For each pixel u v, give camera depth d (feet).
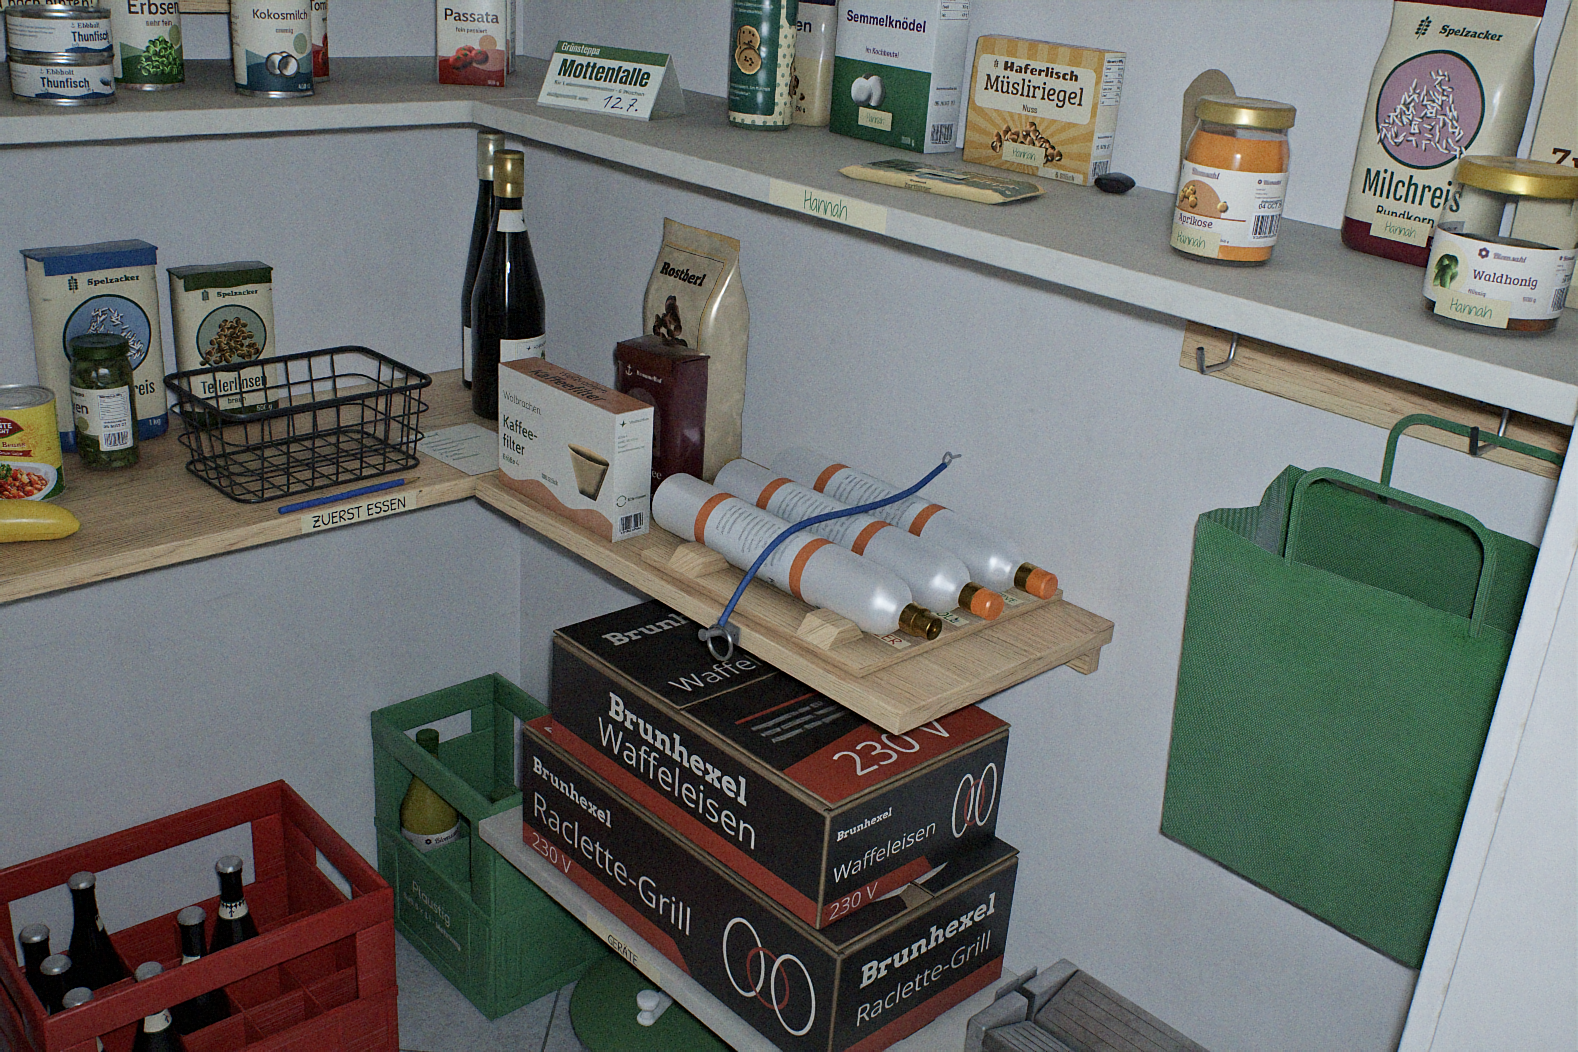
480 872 6.435
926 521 4.854
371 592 6.762
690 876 5.110
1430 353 2.834
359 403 5.793
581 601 6.965
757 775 4.732
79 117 4.176
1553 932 2.485
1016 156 4.389
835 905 4.698
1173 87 4.209
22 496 4.942
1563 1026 2.506
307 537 6.450
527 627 7.365
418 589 6.931
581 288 6.447
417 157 6.221
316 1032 5.956
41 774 5.977
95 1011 5.254
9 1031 5.650
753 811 4.787
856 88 4.753
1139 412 4.522
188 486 5.207
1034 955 5.325
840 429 5.475
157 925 6.410
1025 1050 4.525
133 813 6.310
